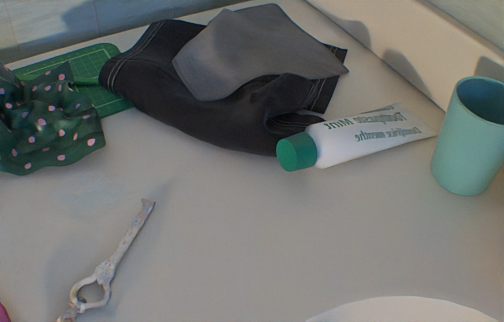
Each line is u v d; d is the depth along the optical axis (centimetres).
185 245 36.0
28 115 42.3
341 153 39.7
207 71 49.2
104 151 42.8
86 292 32.8
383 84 51.3
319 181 41.0
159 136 44.4
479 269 34.9
